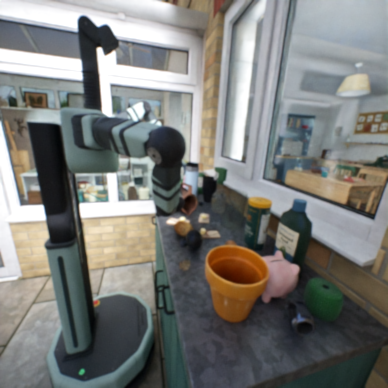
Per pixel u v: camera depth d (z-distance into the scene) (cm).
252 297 37.1
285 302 48.2
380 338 40.3
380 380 44.7
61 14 128.8
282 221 56.6
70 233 75.3
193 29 151.2
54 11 127.5
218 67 135.2
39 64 131.9
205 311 44.6
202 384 31.5
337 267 53.8
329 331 41.3
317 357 36.2
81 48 65.0
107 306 115.5
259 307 46.4
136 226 180.3
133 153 44.5
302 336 40.0
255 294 37.1
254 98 95.2
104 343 95.2
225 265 49.2
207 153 155.3
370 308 46.3
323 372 39.3
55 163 66.3
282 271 46.0
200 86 166.6
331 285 44.9
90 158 65.3
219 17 126.5
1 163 143.3
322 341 39.1
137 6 130.5
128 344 95.3
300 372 34.6
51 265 74.6
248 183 106.0
